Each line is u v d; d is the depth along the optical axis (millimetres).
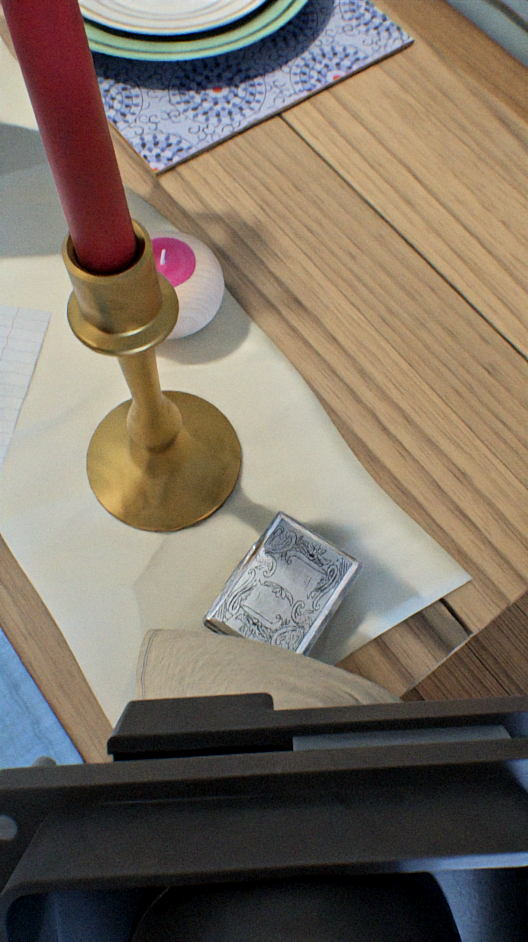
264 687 237
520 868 114
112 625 369
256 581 358
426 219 485
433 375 438
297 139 508
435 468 414
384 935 89
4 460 401
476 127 520
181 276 404
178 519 387
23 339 432
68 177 194
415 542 394
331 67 532
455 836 99
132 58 526
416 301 458
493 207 492
